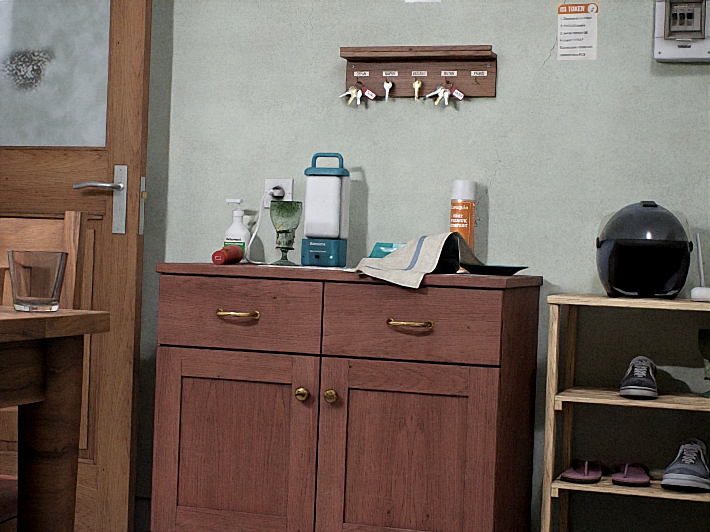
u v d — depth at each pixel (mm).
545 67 3575
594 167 3535
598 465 3464
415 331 3200
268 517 3318
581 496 3548
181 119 3908
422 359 3194
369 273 3209
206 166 3883
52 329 1833
